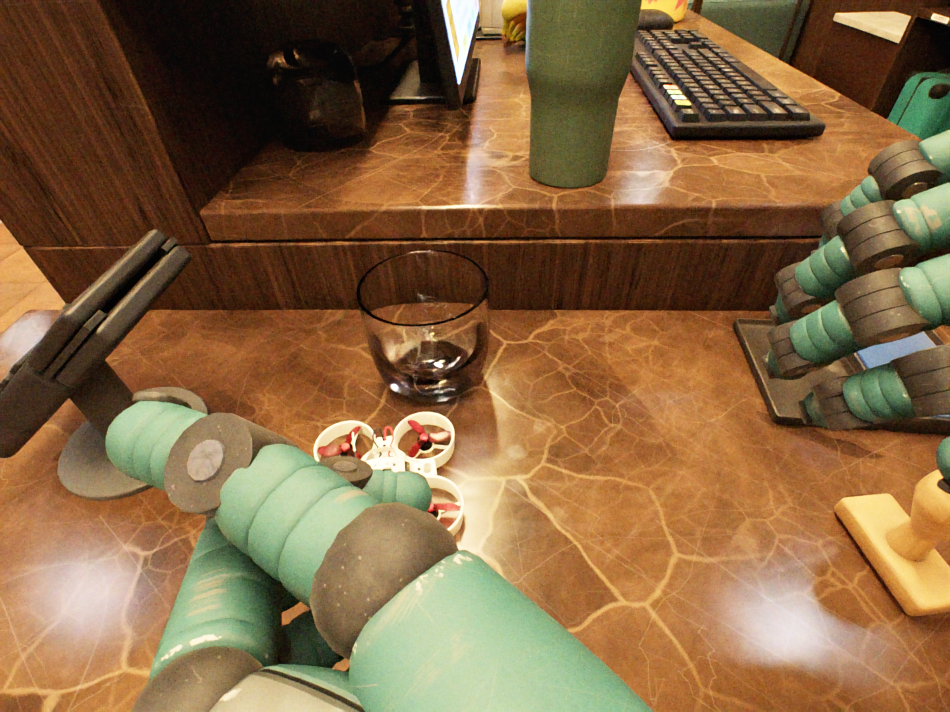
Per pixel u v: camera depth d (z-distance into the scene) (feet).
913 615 0.789
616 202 1.253
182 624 0.226
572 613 0.836
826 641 0.786
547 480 1.032
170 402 0.309
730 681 0.752
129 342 1.434
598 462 1.059
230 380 1.297
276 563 0.232
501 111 1.844
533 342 1.356
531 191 1.320
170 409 0.294
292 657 0.369
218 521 0.250
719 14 9.875
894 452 1.043
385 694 0.175
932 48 5.790
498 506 0.993
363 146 1.630
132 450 0.281
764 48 10.230
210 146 1.381
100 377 0.993
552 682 0.172
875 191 0.471
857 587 0.845
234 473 0.251
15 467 1.115
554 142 1.249
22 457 1.136
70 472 1.076
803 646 0.782
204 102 1.351
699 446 1.077
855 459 1.034
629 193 1.288
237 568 0.260
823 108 1.726
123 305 0.786
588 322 1.410
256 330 1.449
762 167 1.378
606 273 1.378
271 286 1.478
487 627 0.186
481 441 1.115
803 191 1.258
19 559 0.951
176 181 1.259
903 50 5.825
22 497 1.055
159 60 1.172
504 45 2.660
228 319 1.495
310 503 0.237
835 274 0.471
